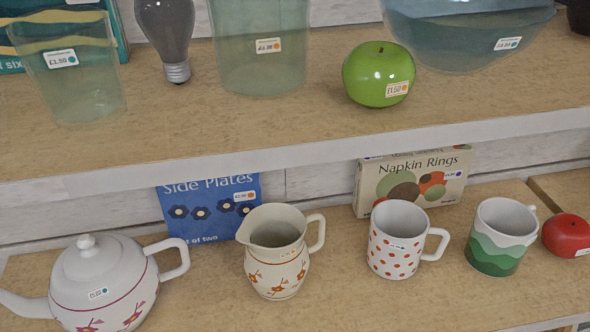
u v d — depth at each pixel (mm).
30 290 643
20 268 674
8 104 430
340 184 747
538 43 527
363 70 380
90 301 508
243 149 367
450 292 630
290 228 625
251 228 596
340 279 650
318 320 598
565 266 664
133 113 414
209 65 492
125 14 507
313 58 503
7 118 409
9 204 350
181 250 593
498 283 641
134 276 541
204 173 370
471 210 760
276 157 375
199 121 402
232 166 372
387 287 638
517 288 634
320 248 697
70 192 355
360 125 393
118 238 570
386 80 376
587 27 526
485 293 628
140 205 687
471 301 618
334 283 645
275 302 621
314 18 556
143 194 675
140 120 404
